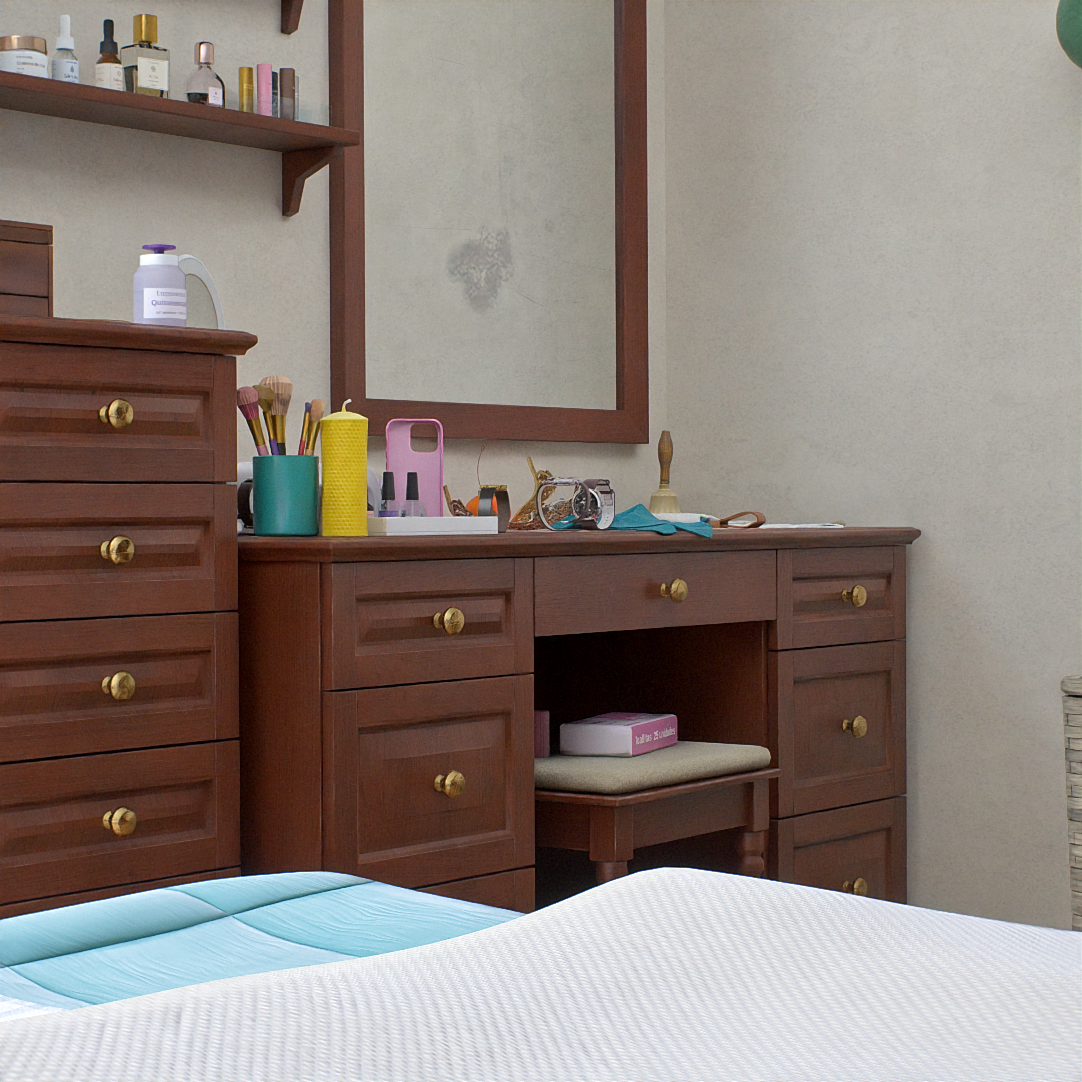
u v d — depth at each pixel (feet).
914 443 12.466
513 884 9.852
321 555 8.992
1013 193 12.082
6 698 8.241
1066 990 3.075
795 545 11.455
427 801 9.440
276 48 11.069
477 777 9.676
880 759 12.165
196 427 8.929
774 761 11.405
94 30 10.219
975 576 12.250
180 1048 2.786
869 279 12.624
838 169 12.735
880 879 12.152
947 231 12.324
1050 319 11.962
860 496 12.678
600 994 3.177
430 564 9.444
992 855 12.210
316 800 9.072
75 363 8.459
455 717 9.577
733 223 13.167
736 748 11.071
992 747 12.202
